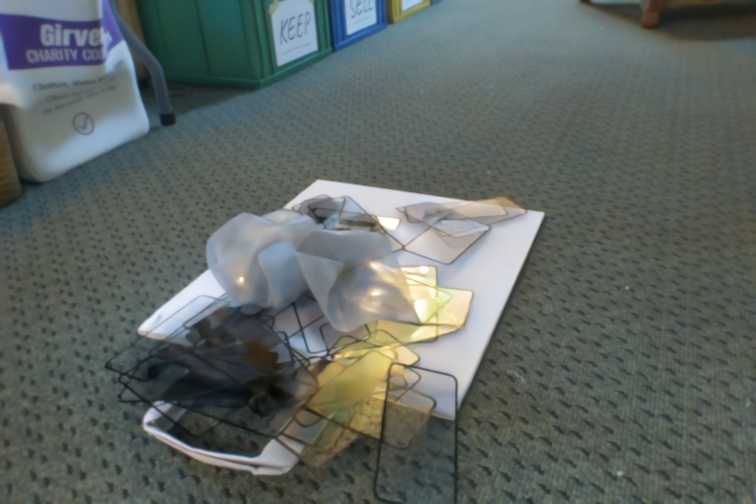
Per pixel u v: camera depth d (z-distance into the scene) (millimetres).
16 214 951
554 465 501
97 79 1082
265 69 1509
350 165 1068
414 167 1048
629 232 826
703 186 939
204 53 1528
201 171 1071
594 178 980
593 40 1828
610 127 1179
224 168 1079
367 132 1210
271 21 1504
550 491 479
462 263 749
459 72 1574
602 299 696
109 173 1080
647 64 1568
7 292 759
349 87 1494
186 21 1506
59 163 1071
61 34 1002
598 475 490
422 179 1004
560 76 1504
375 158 1091
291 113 1335
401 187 980
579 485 483
